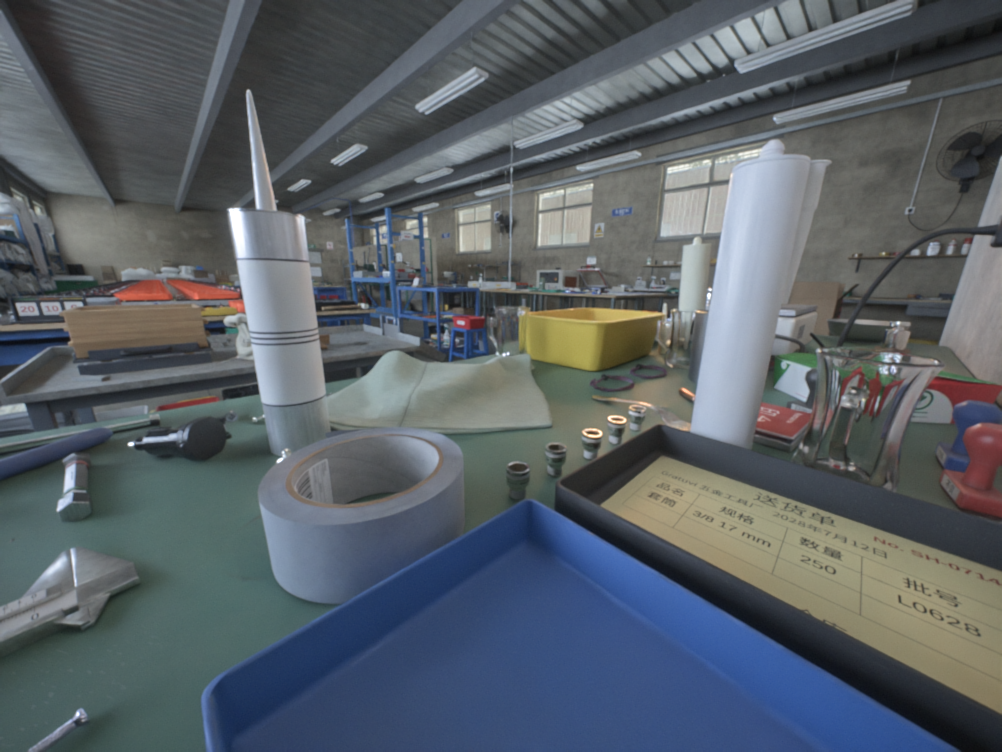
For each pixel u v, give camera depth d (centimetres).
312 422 31.8
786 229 25.9
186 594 17.7
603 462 26.2
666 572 17.8
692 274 70.3
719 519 23.1
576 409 44.2
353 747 11.8
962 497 25.0
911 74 459.5
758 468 27.1
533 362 69.2
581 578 18.6
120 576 18.0
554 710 12.9
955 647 15.1
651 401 47.6
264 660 12.1
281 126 705.9
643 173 730.6
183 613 16.7
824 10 383.1
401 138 751.4
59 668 14.3
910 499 21.5
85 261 1383.1
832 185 535.8
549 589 18.0
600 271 780.1
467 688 13.6
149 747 12.0
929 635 15.6
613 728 12.4
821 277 562.3
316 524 16.0
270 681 12.4
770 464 26.5
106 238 1407.9
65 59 496.2
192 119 678.3
